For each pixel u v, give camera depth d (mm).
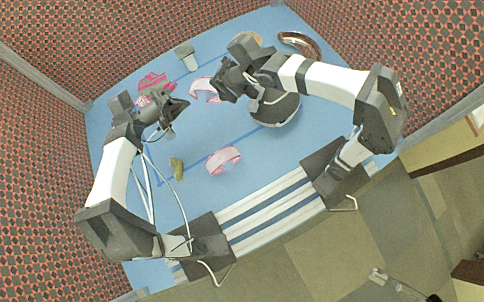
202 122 833
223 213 683
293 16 963
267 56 444
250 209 716
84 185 730
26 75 539
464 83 351
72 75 747
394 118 290
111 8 615
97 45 715
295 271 1259
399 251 1185
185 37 963
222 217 686
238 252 640
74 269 461
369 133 310
